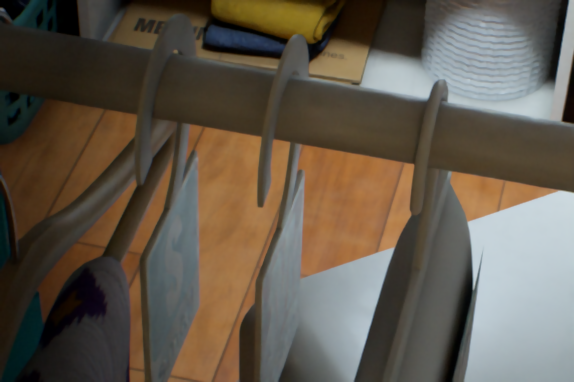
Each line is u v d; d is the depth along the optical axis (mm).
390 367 578
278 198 2856
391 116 566
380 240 2798
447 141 564
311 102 568
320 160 2945
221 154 2932
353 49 2979
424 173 557
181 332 675
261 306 599
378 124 566
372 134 567
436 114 560
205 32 2976
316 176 2910
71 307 768
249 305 2650
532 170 565
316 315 1423
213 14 2901
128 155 800
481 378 1384
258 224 2800
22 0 2946
